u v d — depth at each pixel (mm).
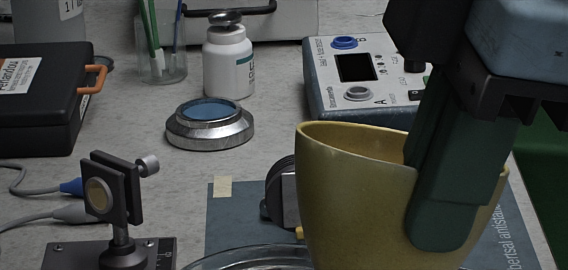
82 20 1898
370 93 1562
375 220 657
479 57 579
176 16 1765
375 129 742
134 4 2060
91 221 1447
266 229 1423
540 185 2348
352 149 739
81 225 1449
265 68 1813
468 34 586
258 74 1796
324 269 687
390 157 744
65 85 1645
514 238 1385
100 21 2001
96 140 1636
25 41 1879
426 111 639
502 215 1429
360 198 656
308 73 1646
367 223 659
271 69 1810
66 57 1725
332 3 2026
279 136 1624
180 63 1842
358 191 656
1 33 1975
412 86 1582
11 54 1743
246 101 1720
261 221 1439
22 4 1856
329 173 662
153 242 1378
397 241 660
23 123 1583
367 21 1953
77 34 1891
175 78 1796
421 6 581
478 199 636
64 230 1441
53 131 1587
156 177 1542
